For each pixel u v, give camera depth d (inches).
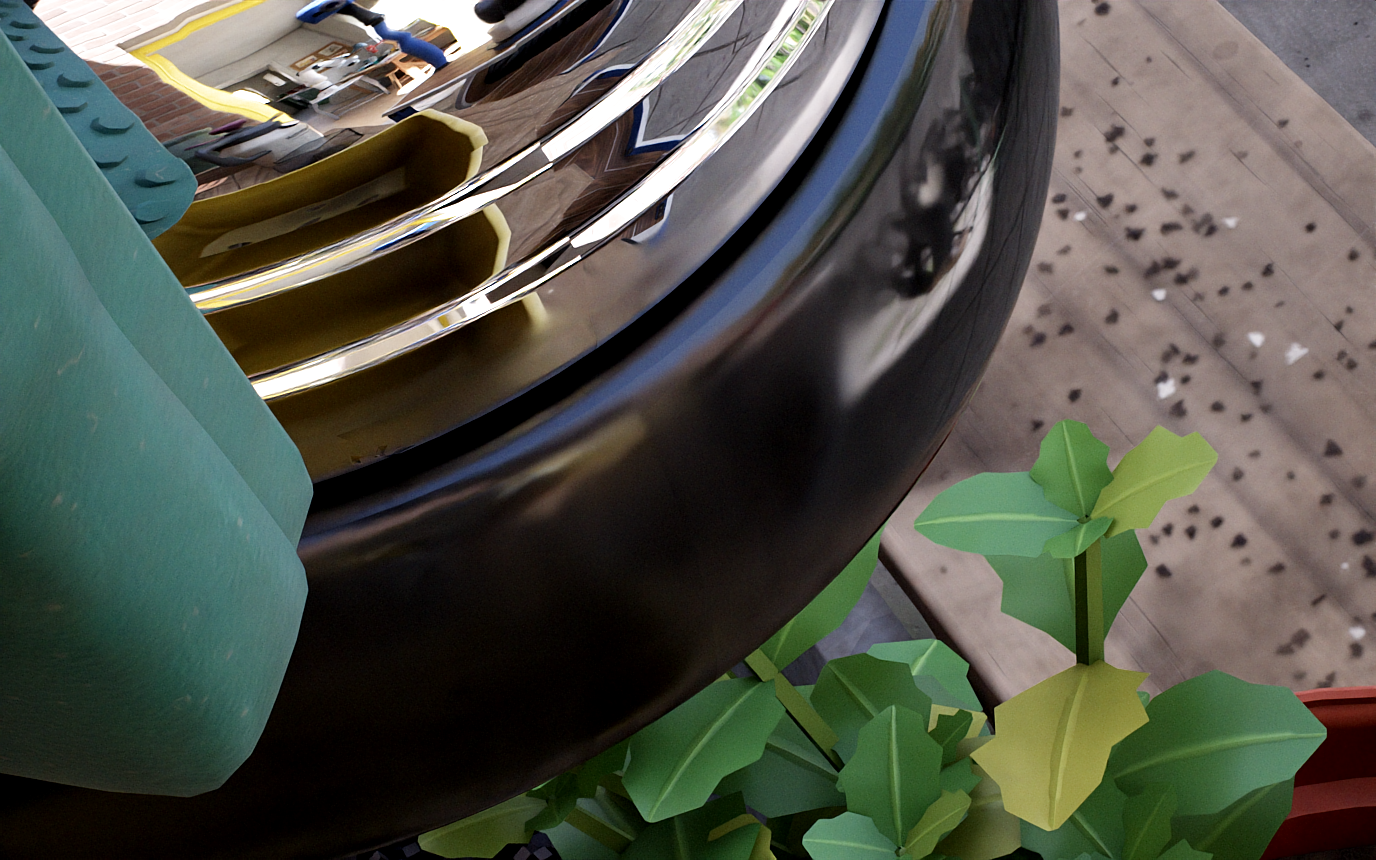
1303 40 76.14
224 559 4.70
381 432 5.67
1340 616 19.77
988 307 6.41
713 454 5.93
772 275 5.95
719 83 5.76
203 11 5.22
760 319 5.93
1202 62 23.00
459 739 5.93
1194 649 20.05
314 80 5.28
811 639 12.79
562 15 5.44
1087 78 23.34
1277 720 12.41
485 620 5.82
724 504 5.98
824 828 12.29
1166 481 11.60
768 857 12.51
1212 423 21.05
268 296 5.43
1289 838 15.69
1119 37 23.46
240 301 5.42
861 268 6.06
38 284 4.12
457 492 5.74
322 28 5.27
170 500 4.54
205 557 4.65
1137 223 22.33
